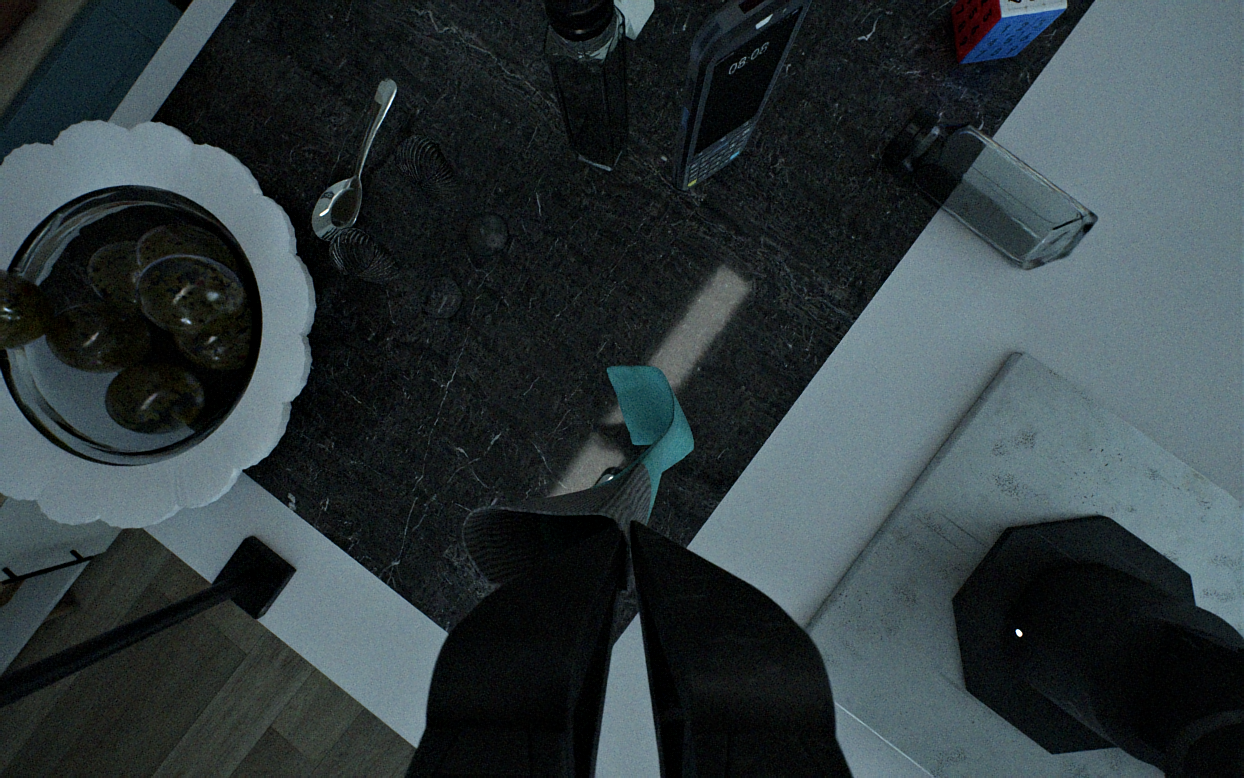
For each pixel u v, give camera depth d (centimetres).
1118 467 42.5
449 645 6.6
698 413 45.5
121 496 39.9
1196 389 43.6
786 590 45.1
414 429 46.9
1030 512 42.8
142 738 142.3
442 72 47.3
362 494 47.1
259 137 48.1
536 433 46.3
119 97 78.9
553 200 46.5
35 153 40.2
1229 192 43.7
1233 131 43.7
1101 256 44.1
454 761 5.8
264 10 48.3
